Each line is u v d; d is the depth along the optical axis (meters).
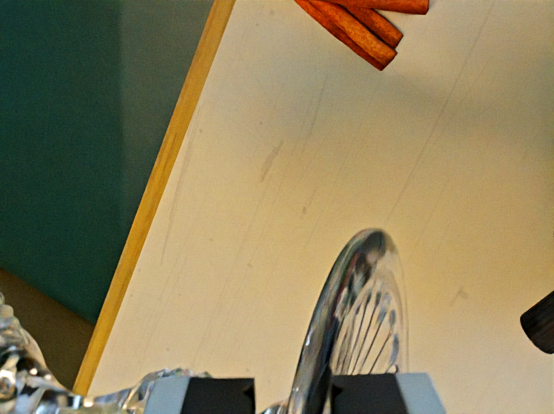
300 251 0.450
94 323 0.912
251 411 0.100
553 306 0.286
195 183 0.459
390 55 0.388
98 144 0.822
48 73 0.816
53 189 0.862
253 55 0.422
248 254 0.462
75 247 0.877
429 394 0.102
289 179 0.438
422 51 0.390
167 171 0.464
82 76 0.802
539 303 0.293
